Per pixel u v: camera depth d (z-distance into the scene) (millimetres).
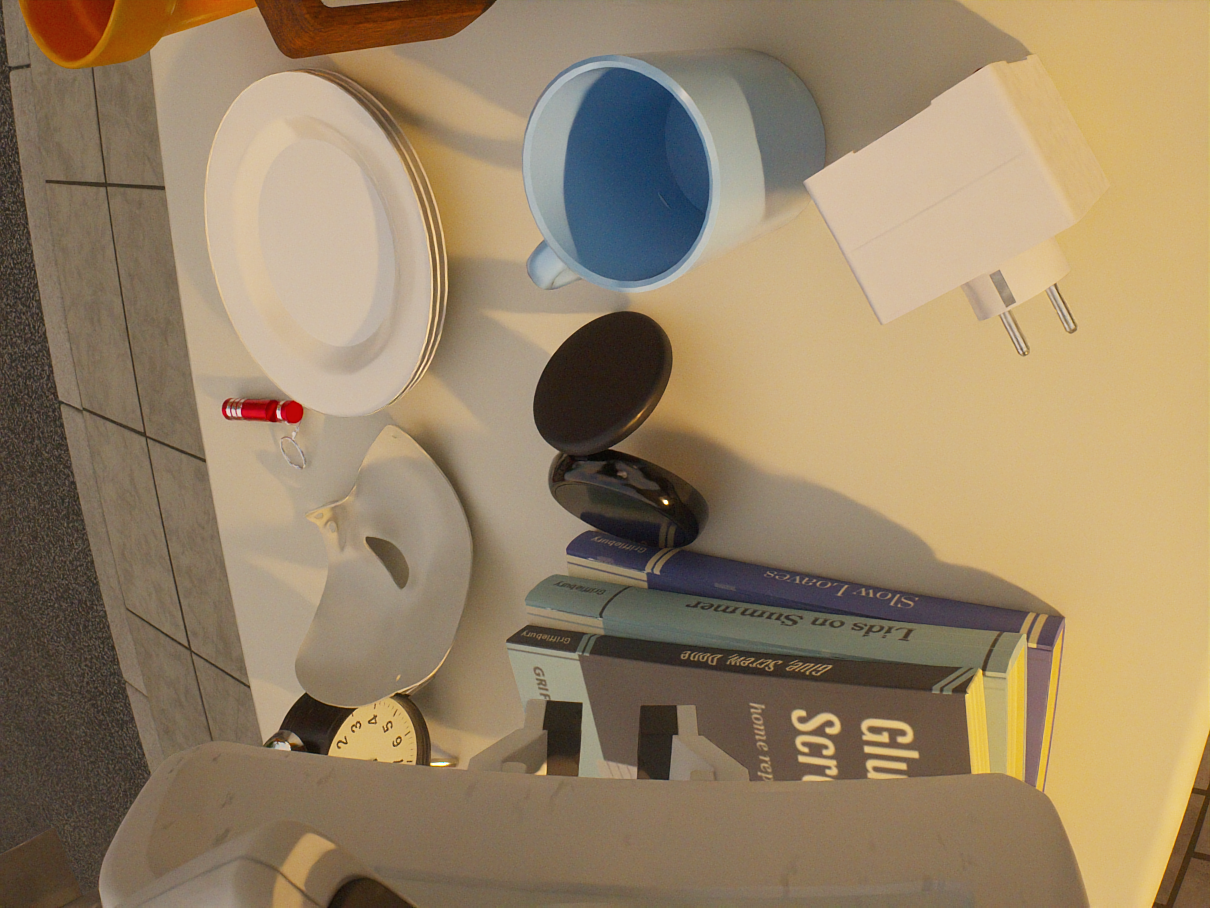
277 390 684
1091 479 354
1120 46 319
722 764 226
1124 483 345
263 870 100
